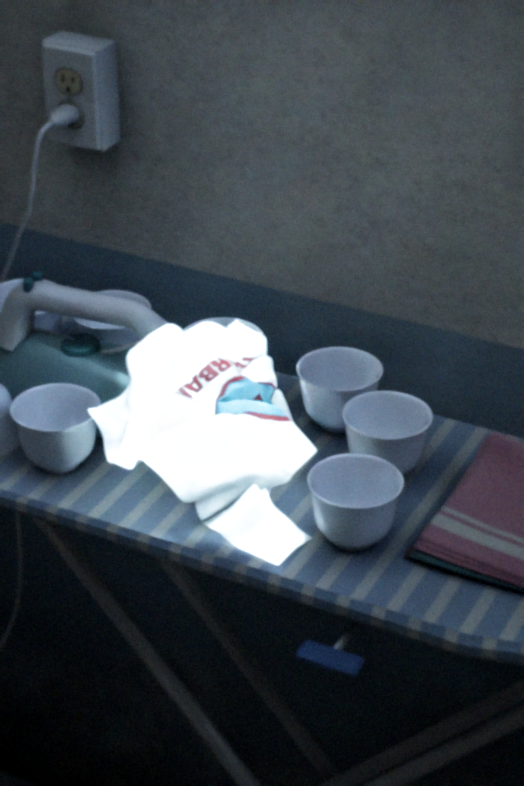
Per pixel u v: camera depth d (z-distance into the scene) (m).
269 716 2.165
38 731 2.414
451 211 1.680
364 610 1.463
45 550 2.218
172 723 2.264
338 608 1.474
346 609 1.470
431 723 2.032
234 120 1.752
